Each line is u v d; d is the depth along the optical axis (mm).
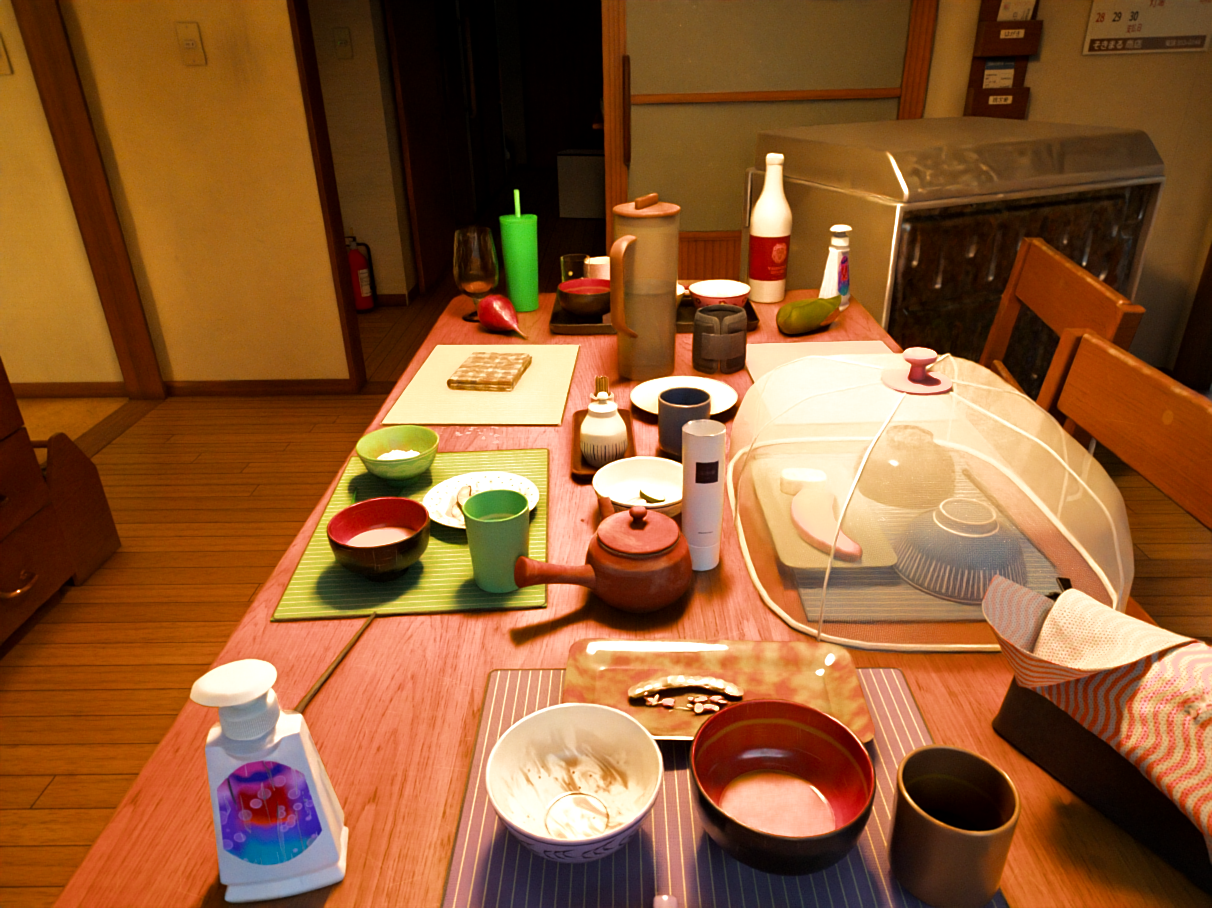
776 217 1638
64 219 2946
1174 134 2765
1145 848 557
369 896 537
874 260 1789
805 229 1997
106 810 1473
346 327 3091
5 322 3115
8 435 1811
